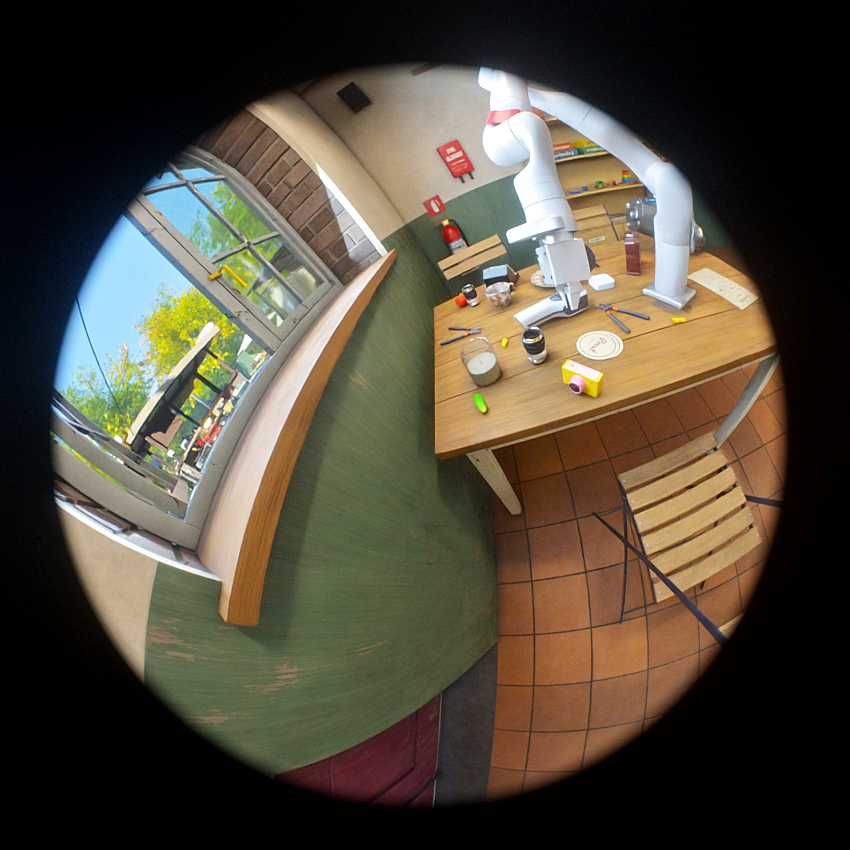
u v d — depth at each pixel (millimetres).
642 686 278
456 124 711
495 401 478
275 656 144
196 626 98
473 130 740
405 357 646
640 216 314
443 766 375
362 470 367
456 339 681
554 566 781
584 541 763
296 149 379
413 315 830
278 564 198
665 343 292
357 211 653
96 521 77
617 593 569
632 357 332
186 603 101
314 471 283
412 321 797
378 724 182
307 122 430
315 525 258
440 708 606
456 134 785
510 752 342
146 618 64
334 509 293
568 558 766
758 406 355
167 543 202
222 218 386
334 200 595
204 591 121
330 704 155
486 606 689
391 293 696
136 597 65
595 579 654
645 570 544
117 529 104
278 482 202
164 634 70
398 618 321
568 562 757
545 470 1031
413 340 746
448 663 388
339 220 671
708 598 296
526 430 407
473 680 647
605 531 729
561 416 374
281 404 280
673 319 286
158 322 11614
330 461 312
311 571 229
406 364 638
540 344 416
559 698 435
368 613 275
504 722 459
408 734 420
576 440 1008
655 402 813
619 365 344
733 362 173
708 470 308
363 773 213
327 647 199
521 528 953
